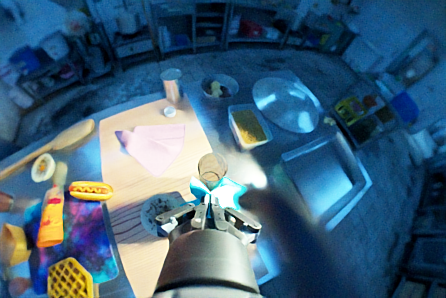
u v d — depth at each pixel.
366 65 2.560
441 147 2.480
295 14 1.759
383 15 1.800
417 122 2.115
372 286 0.935
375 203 1.374
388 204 1.397
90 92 1.488
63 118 1.283
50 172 0.324
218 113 0.527
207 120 0.507
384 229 1.237
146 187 0.385
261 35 2.252
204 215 0.156
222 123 0.510
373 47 2.271
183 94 0.517
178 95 0.490
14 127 1.052
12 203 0.263
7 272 0.171
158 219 0.141
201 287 0.060
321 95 2.049
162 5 1.159
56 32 0.927
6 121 0.927
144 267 0.299
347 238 1.160
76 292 0.219
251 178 0.442
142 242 0.325
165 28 1.667
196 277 0.062
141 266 0.299
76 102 1.399
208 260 0.074
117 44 1.316
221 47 2.053
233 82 0.543
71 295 0.211
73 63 1.408
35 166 0.309
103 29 1.324
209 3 1.693
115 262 0.291
